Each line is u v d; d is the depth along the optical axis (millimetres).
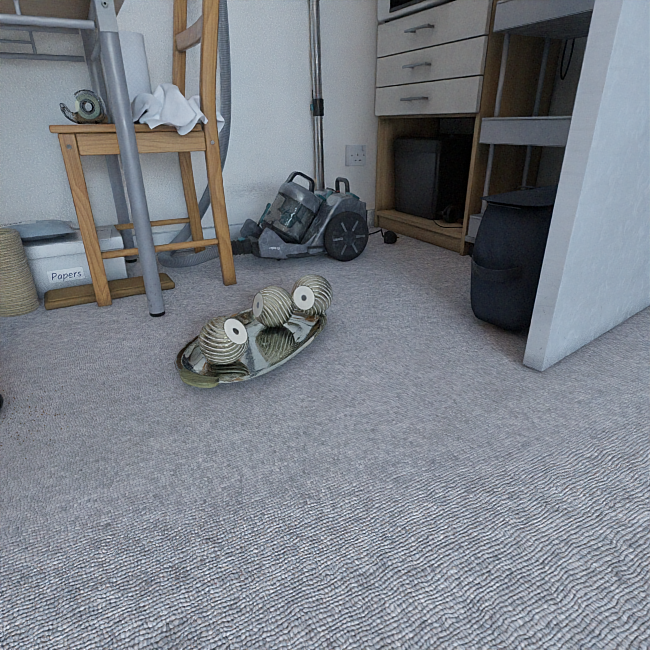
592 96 673
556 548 513
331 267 1518
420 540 524
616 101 694
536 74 1486
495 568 490
